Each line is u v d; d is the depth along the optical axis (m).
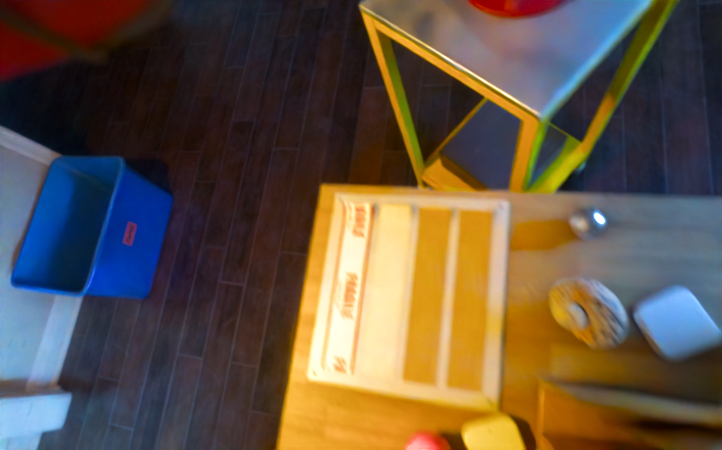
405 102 1.011
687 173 1.376
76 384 1.770
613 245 0.550
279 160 1.814
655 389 0.494
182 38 2.196
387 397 0.571
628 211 0.556
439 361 0.561
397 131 1.703
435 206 0.623
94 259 1.496
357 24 1.912
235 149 1.894
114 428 1.665
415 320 0.584
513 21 0.641
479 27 0.654
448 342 0.565
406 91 1.744
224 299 1.696
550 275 0.560
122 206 1.611
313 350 0.610
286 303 1.621
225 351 1.632
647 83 1.492
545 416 0.509
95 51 0.249
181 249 1.820
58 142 2.226
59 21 0.219
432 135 1.657
